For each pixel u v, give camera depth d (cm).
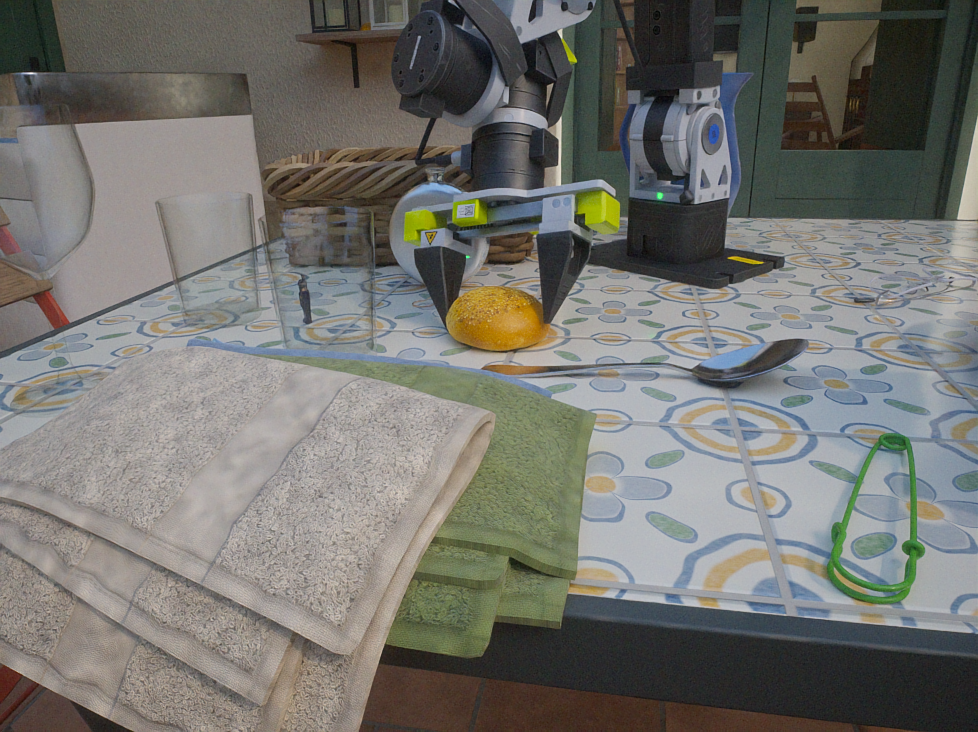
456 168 68.8
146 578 24.6
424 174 69.0
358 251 73.5
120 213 189.3
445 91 46.5
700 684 23.8
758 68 240.5
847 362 45.1
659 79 63.4
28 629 25.1
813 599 24.2
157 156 195.6
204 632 23.6
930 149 238.9
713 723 105.9
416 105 46.4
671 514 29.4
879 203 248.5
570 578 24.9
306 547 23.7
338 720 23.1
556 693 112.2
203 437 27.9
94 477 26.9
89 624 24.9
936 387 41.0
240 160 219.7
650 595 24.6
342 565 23.4
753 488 31.1
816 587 24.8
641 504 30.1
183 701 24.0
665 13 61.2
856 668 22.4
